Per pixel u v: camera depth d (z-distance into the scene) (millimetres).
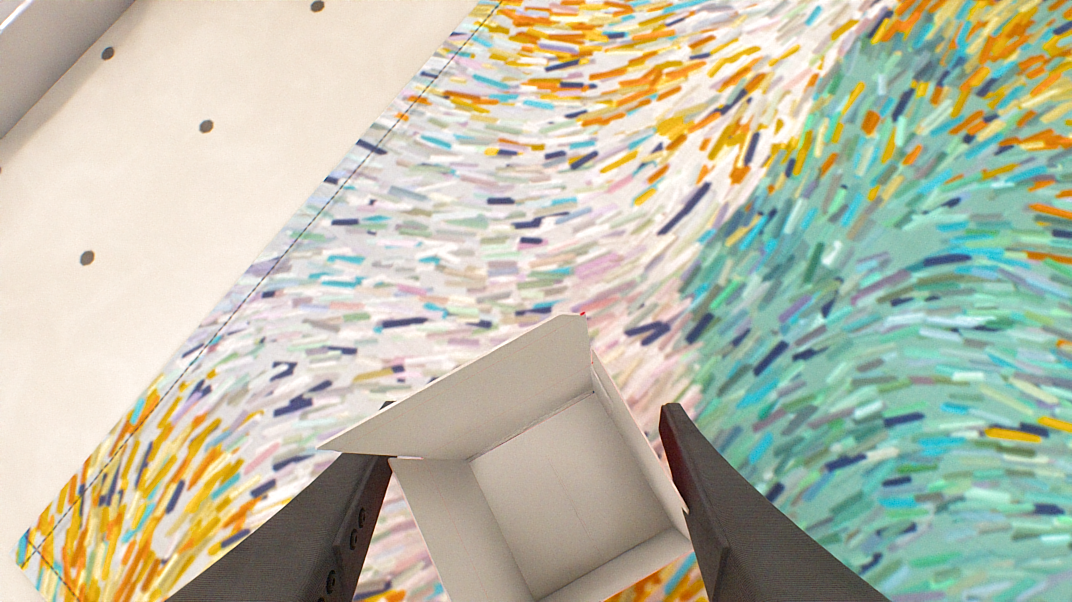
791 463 180
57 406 217
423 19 246
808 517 175
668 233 206
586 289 204
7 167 252
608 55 229
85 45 264
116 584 195
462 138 226
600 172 215
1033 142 199
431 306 209
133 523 200
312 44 250
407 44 243
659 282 201
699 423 187
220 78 251
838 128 209
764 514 98
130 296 226
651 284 201
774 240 200
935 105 207
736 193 207
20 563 201
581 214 212
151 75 256
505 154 222
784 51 220
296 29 253
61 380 220
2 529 206
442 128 229
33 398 219
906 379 183
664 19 230
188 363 214
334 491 103
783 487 179
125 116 252
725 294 197
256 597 80
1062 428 174
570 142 220
